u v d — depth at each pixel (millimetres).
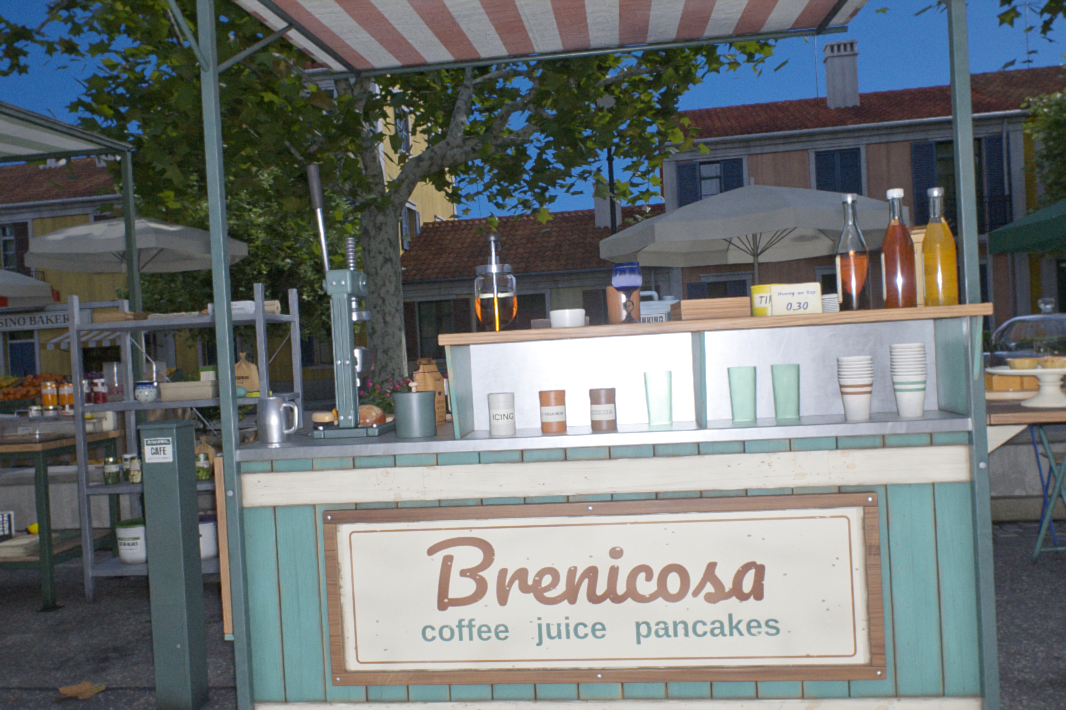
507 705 1976
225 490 2011
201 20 1997
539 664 1963
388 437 2107
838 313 1794
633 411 2119
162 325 4151
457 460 1989
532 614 1963
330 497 2014
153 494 2755
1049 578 3733
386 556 1999
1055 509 4819
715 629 1917
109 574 4170
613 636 1943
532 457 1971
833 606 1888
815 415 2071
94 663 3312
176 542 2749
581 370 2131
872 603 1870
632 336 2116
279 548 2043
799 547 1894
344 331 2162
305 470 2032
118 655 3390
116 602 4172
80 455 4172
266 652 2050
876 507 1865
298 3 2439
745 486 1907
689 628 1924
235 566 2011
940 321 1990
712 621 1918
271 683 2050
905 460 1868
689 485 1921
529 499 1974
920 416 1913
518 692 1984
